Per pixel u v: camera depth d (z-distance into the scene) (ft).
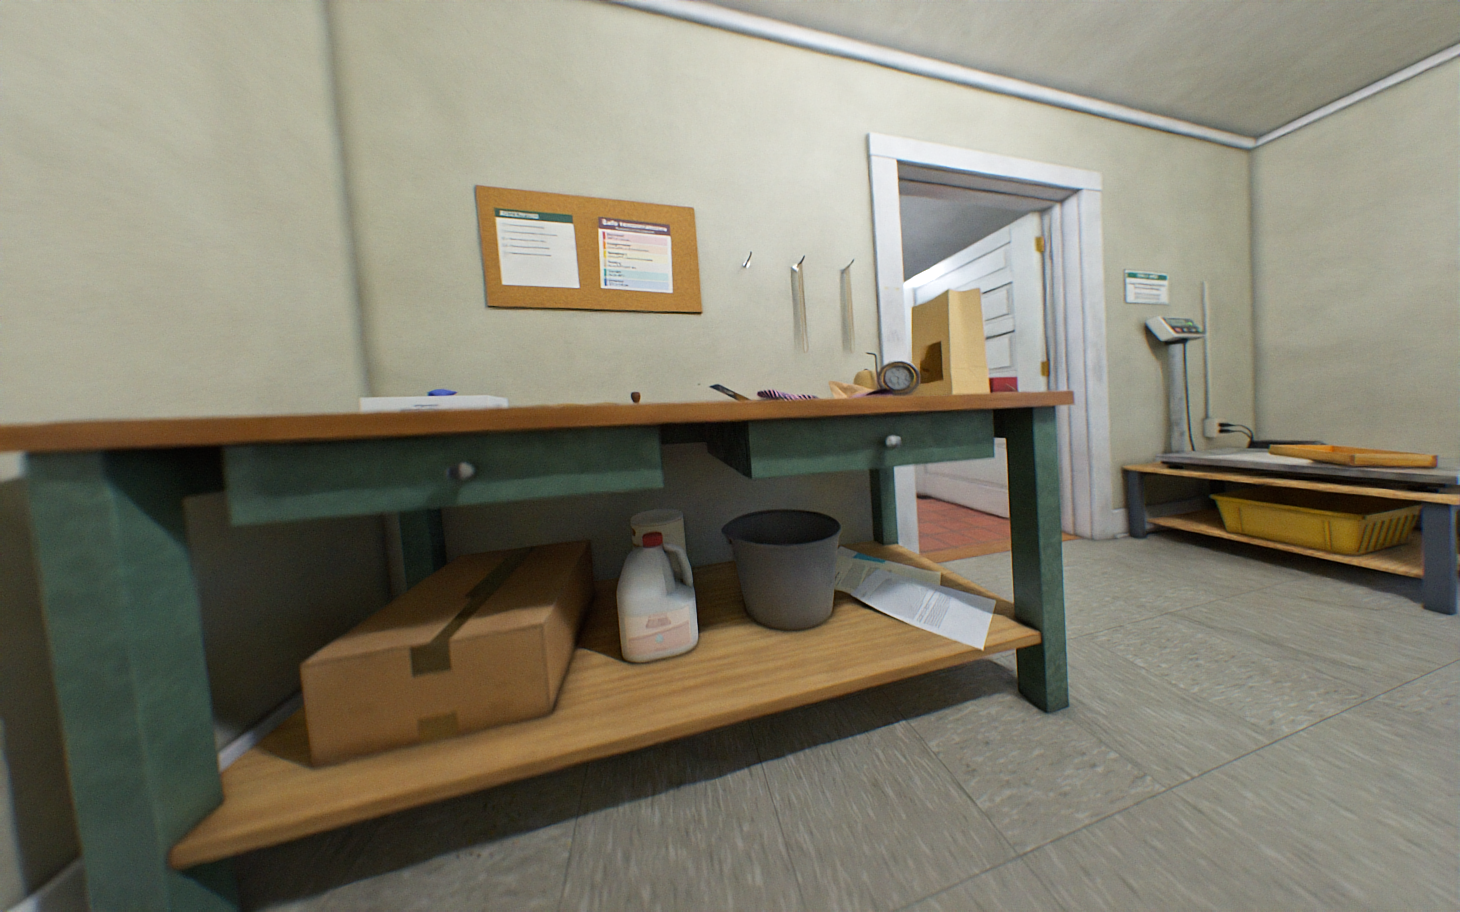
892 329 4.174
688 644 2.226
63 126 1.506
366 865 1.639
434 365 3.113
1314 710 2.226
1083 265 4.952
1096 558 4.507
